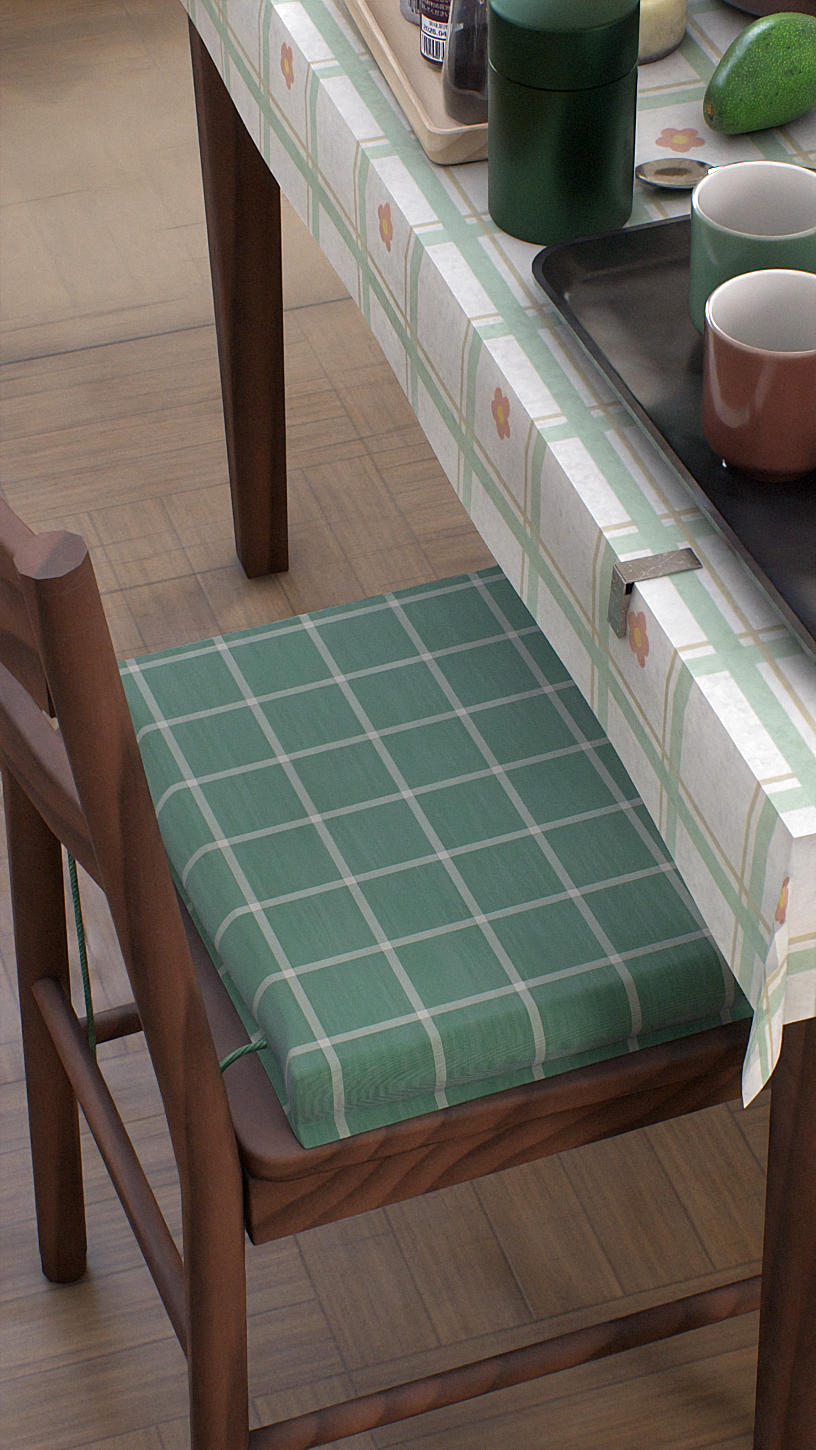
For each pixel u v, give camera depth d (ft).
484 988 5.260
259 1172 5.191
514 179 5.459
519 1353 5.812
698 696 4.607
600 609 4.954
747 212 5.222
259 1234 5.295
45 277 9.942
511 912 5.397
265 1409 6.611
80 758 4.503
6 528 4.446
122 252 10.047
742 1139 7.163
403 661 5.913
